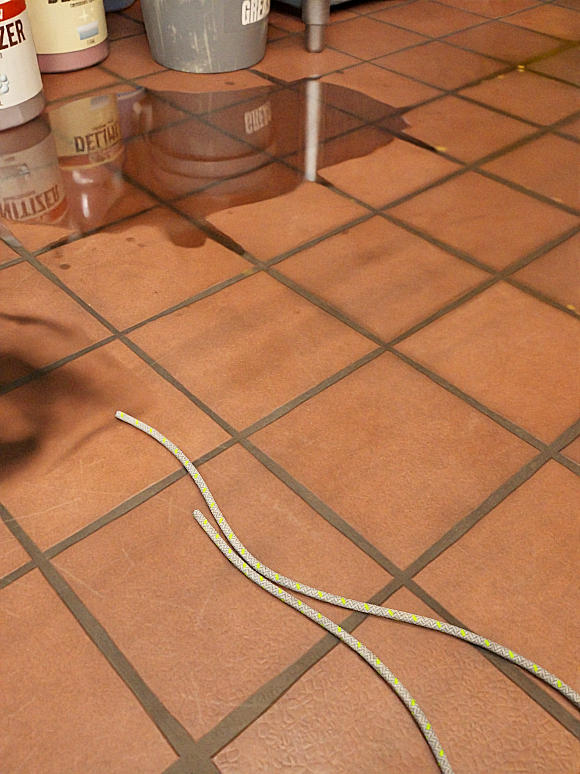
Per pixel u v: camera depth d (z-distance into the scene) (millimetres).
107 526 480
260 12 1042
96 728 386
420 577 456
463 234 753
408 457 528
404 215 779
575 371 600
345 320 645
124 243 729
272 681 406
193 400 568
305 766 374
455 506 497
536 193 818
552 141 918
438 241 742
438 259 718
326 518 488
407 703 393
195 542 472
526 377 594
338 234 749
